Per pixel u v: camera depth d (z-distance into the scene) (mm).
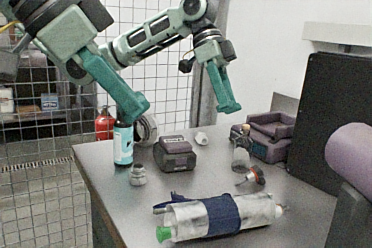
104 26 316
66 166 2488
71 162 2559
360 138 294
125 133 600
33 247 1624
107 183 567
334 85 535
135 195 535
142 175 562
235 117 1231
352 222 304
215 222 410
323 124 563
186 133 837
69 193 2123
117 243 471
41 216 1870
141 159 670
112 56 696
